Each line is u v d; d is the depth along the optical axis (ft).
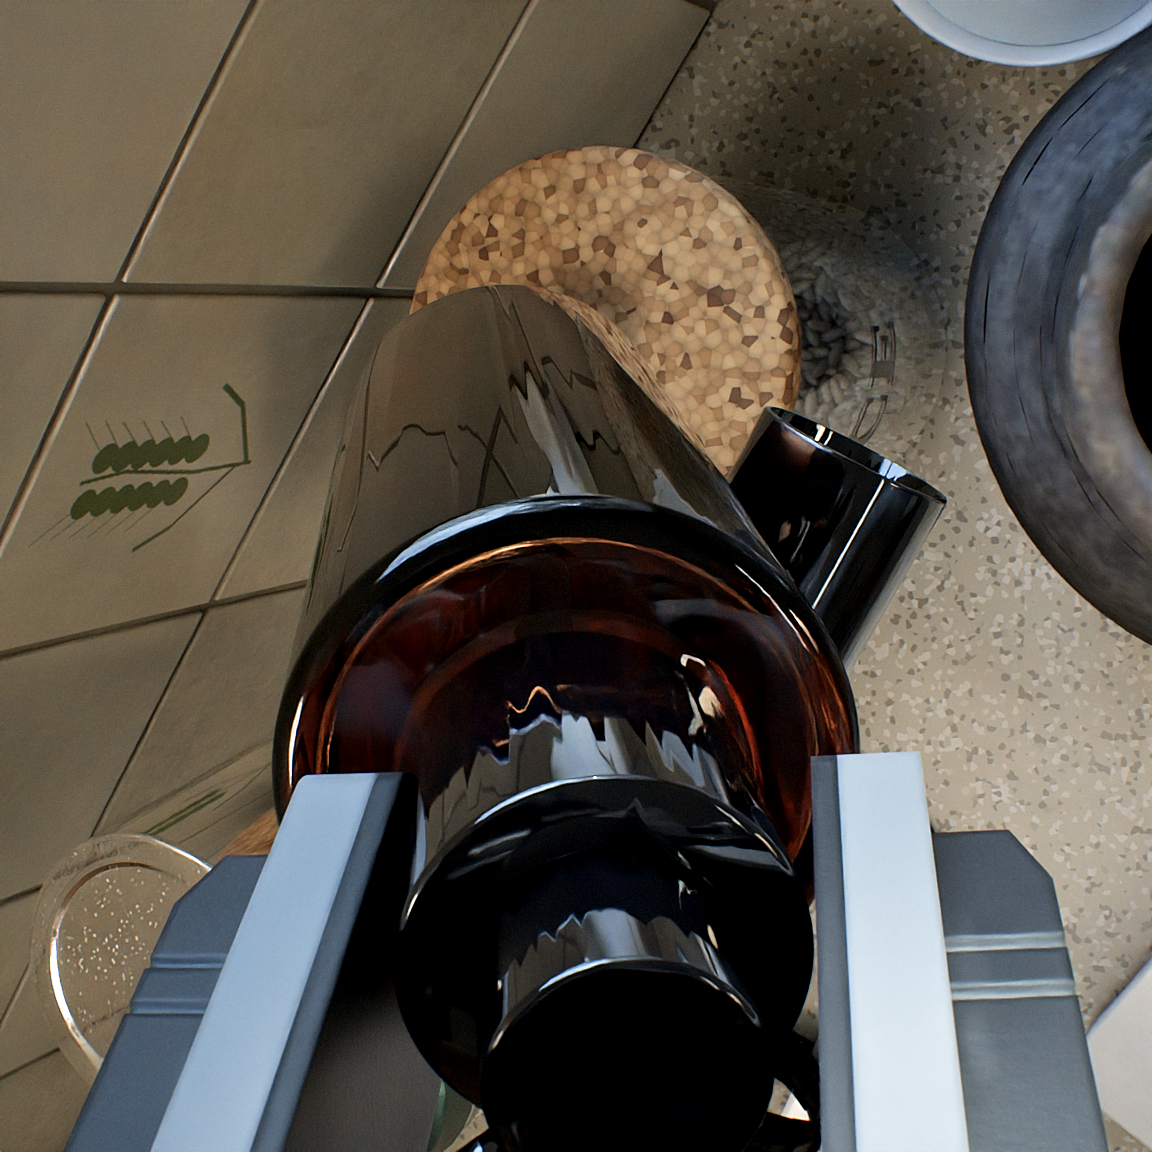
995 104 1.724
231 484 1.634
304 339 1.576
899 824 0.332
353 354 1.670
